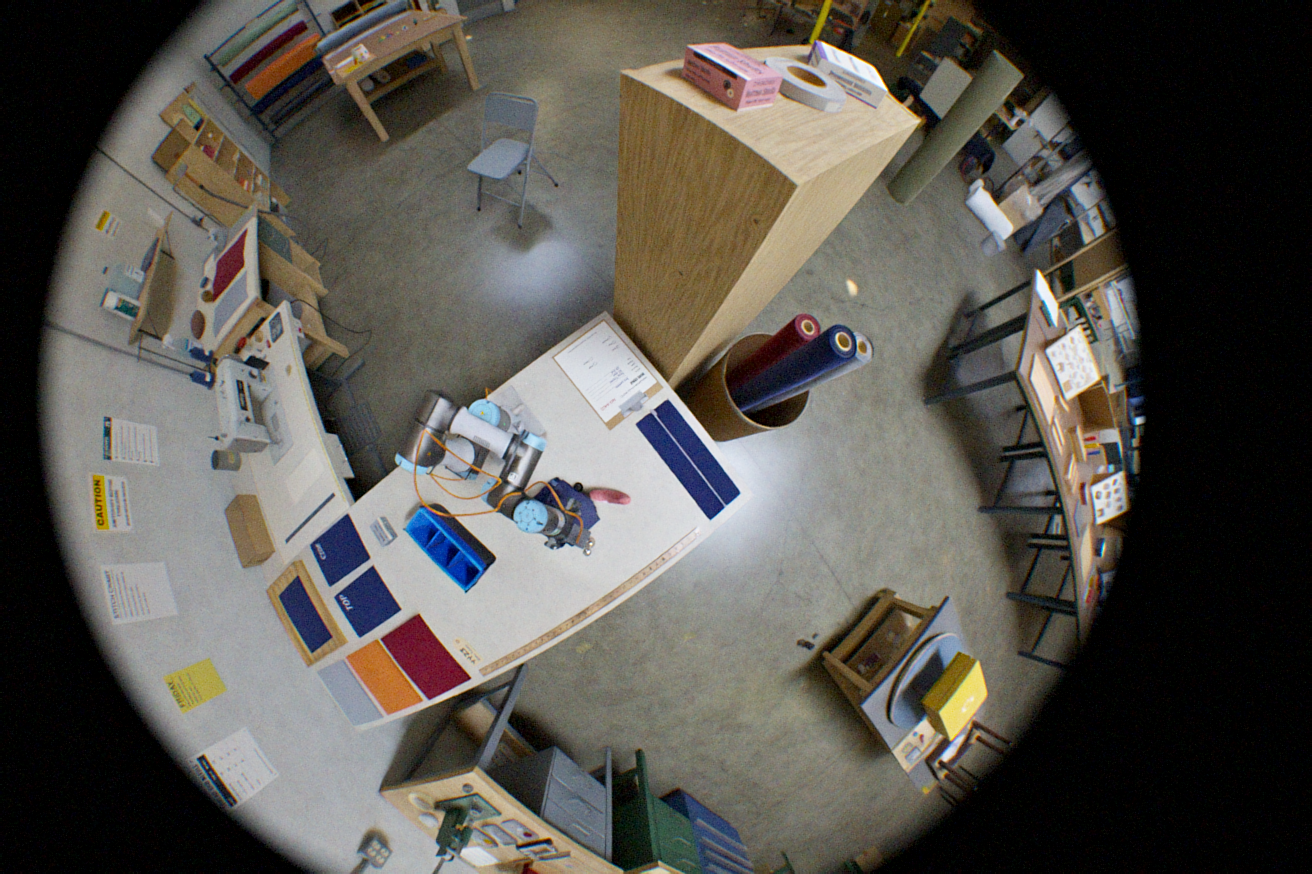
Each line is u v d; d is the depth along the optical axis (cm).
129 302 57.4
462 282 205.4
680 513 95.3
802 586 151.2
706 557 160.1
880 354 180.0
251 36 136.2
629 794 120.7
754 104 31.1
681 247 55.8
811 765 113.3
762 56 37.0
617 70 267.9
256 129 270.8
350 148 266.3
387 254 217.1
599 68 270.5
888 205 212.1
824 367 71.7
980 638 115.9
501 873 45.3
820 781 106.6
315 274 209.9
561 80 265.7
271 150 307.2
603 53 282.3
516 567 93.7
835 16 401.1
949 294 188.6
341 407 190.2
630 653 149.3
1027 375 85.5
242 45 136.8
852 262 197.4
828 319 187.4
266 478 103.6
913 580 142.1
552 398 105.4
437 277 207.9
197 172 113.7
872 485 161.1
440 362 192.9
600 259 203.5
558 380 106.7
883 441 166.7
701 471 97.8
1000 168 249.0
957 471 155.6
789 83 30.8
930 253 198.9
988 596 125.1
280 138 314.4
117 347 54.9
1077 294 112.8
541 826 56.2
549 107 251.3
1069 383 73.7
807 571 153.1
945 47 242.2
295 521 99.0
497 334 194.9
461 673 83.7
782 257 57.5
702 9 340.9
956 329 180.8
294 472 103.7
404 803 56.8
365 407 182.0
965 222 209.6
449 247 213.5
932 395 170.5
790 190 29.1
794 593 150.7
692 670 144.3
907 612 116.0
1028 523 132.2
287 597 89.2
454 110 263.1
